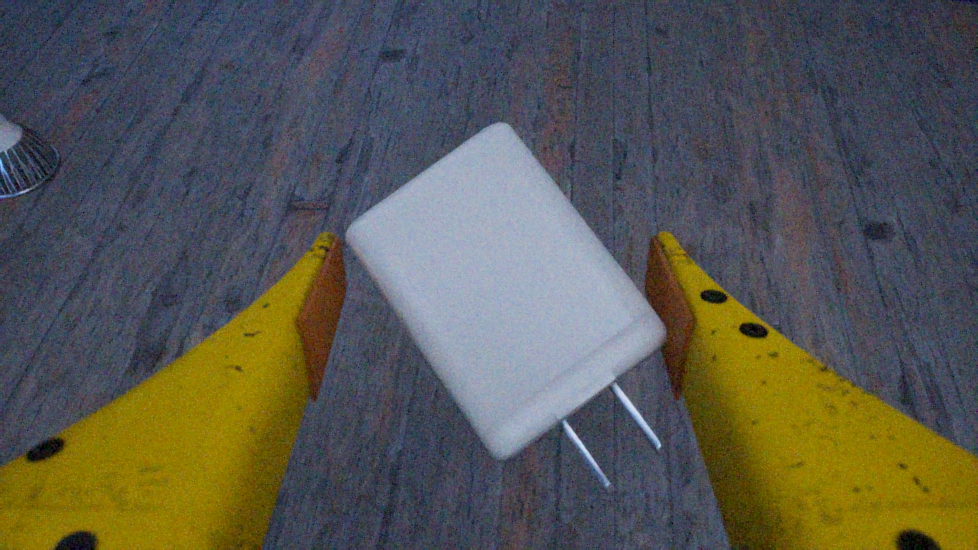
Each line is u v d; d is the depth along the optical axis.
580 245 0.143
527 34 0.536
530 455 0.329
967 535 0.083
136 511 0.087
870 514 0.086
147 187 0.430
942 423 0.343
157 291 0.383
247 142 0.456
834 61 0.522
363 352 0.362
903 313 0.383
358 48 0.521
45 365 0.353
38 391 0.345
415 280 0.145
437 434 0.335
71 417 0.337
